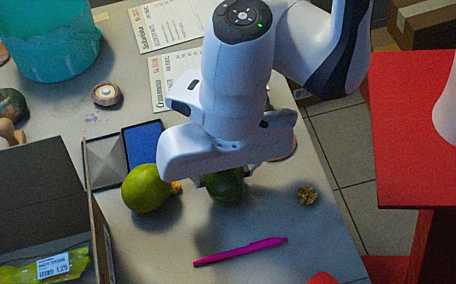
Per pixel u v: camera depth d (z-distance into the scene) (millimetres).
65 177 868
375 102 1076
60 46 1124
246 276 885
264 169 1001
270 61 737
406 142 1014
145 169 939
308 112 2262
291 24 760
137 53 1217
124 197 941
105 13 1308
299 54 756
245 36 696
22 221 908
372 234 1916
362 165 2084
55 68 1161
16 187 861
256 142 886
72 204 905
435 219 1176
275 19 752
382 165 991
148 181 928
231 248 917
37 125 1126
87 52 1185
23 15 1245
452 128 986
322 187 965
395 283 1793
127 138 1061
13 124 1135
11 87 1200
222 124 794
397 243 1886
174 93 830
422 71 1108
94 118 1120
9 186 858
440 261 1295
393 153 1003
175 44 1217
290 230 924
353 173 2068
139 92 1147
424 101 1064
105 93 1126
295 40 757
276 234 922
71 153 1073
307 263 886
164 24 1258
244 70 718
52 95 1171
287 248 905
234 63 711
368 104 2242
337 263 881
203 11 1269
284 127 878
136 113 1115
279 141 898
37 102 1164
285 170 994
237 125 793
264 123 820
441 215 1164
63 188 879
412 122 1038
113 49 1233
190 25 1246
